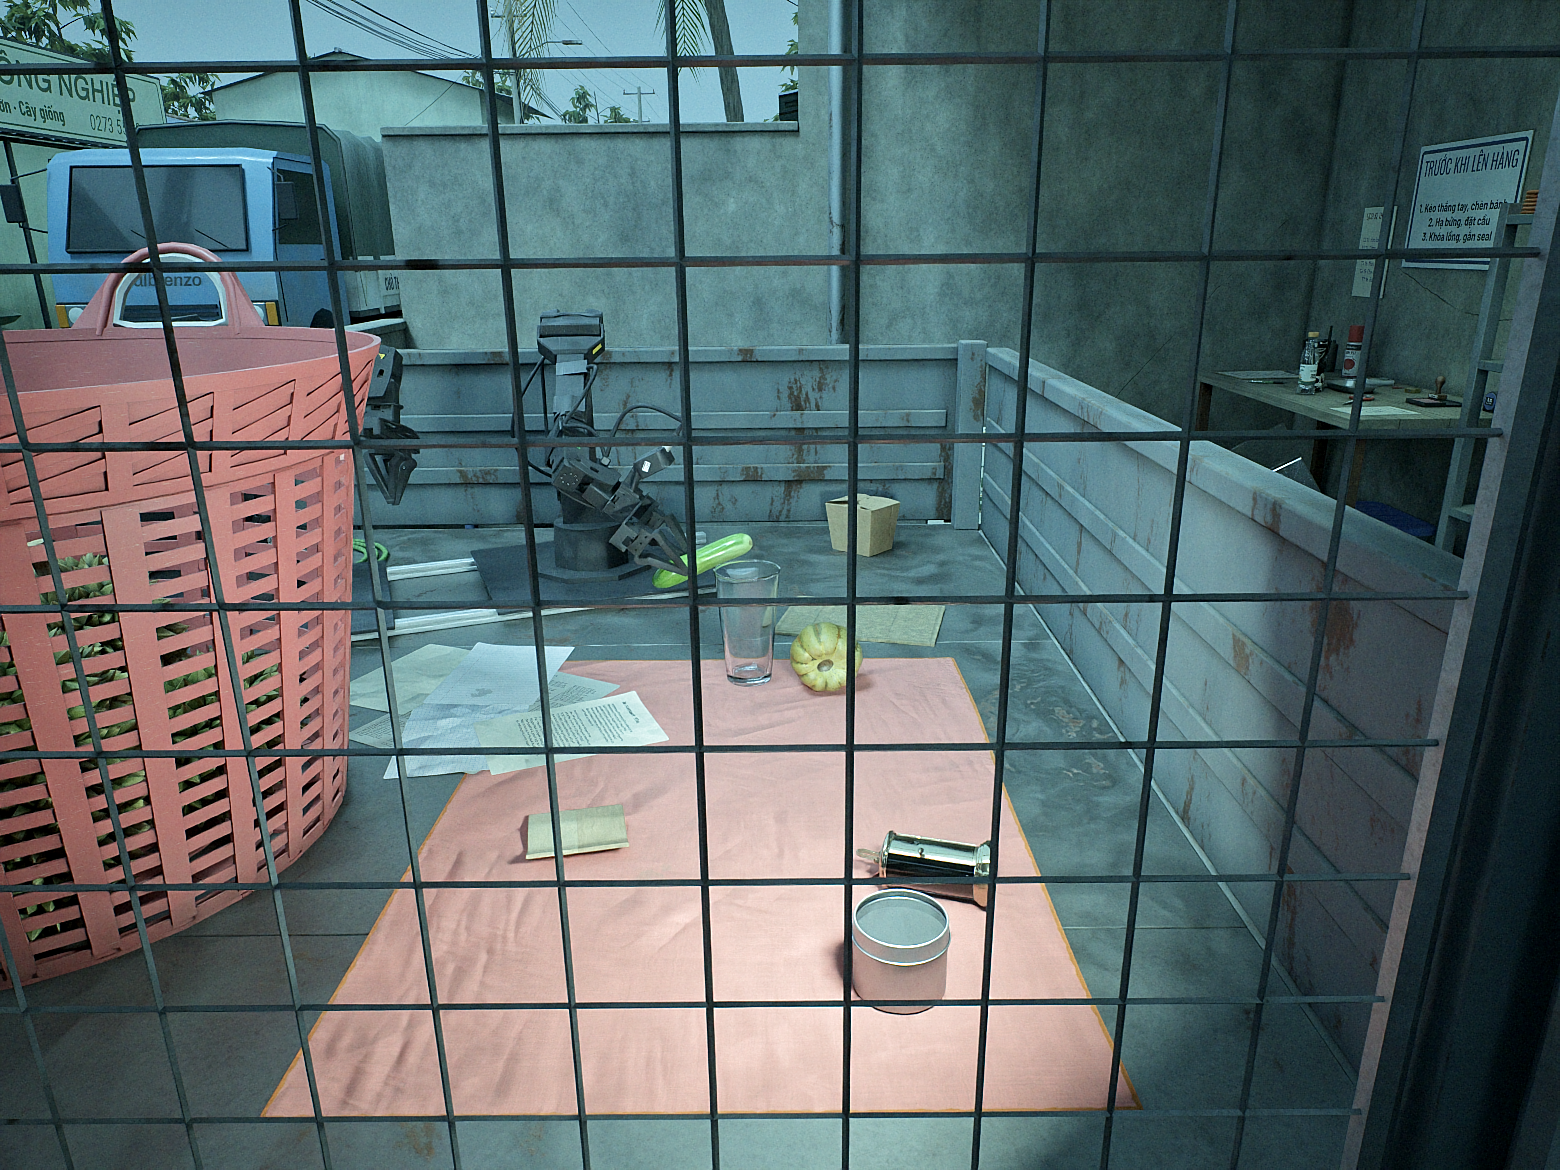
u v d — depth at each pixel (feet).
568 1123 2.322
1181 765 3.469
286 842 3.252
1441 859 1.727
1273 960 2.831
